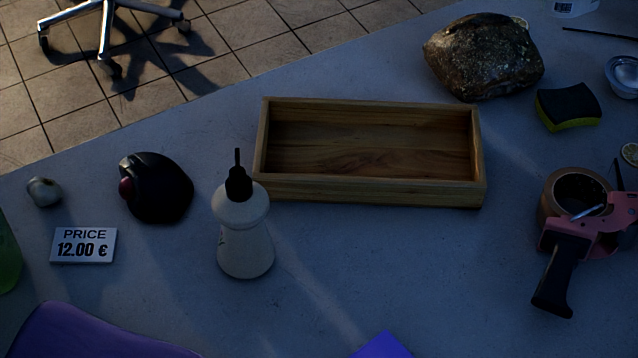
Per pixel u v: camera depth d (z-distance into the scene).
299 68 1.270
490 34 1.201
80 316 0.933
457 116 1.160
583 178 1.078
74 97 2.339
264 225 0.981
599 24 1.366
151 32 2.531
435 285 1.020
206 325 0.975
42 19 2.410
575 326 0.984
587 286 1.022
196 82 2.387
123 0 2.438
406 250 1.054
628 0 1.415
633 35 1.351
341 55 1.291
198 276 1.020
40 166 1.129
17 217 1.070
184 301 0.996
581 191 1.096
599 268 1.040
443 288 1.018
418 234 1.071
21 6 2.614
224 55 2.466
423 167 1.131
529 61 1.213
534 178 1.137
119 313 0.981
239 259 0.983
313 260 1.041
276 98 1.153
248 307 0.993
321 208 1.095
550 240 1.019
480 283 1.023
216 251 1.046
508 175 1.140
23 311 0.976
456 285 1.021
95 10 2.600
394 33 1.330
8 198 1.091
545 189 1.054
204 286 1.011
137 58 2.451
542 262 1.045
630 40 1.342
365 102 1.151
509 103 1.232
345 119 1.173
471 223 1.084
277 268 1.031
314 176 1.063
